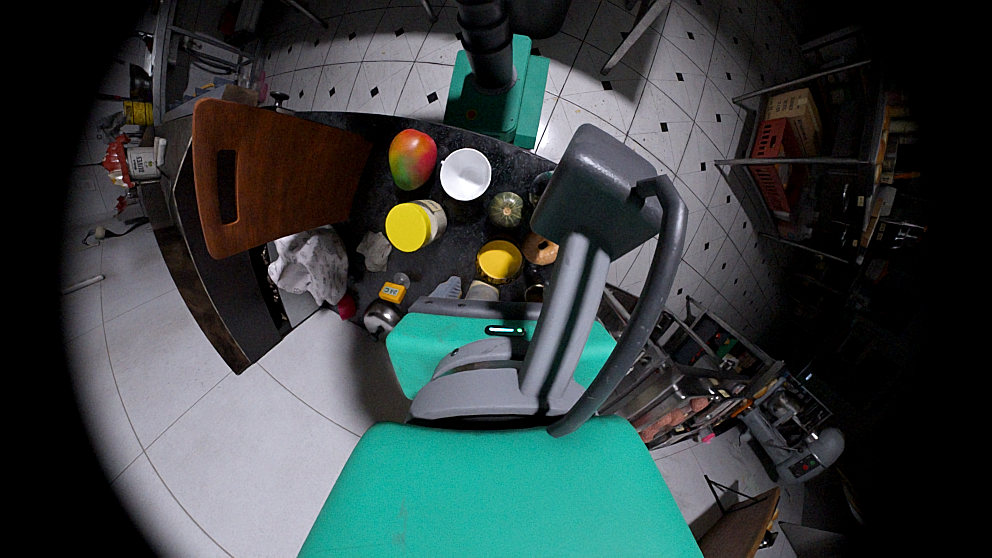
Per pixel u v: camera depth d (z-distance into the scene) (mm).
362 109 698
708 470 285
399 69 603
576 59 562
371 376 426
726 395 267
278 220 181
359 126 284
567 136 768
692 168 722
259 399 175
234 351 188
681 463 347
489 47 291
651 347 369
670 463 356
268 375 232
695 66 406
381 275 448
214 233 76
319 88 579
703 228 870
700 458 351
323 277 333
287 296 343
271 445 127
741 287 1027
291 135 128
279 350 302
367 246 375
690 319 1211
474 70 404
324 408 274
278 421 175
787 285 928
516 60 454
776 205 431
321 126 165
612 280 1092
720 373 310
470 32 235
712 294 1086
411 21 448
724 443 400
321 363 364
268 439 131
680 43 357
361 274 451
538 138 787
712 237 884
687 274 1030
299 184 191
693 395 230
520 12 361
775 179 334
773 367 315
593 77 600
